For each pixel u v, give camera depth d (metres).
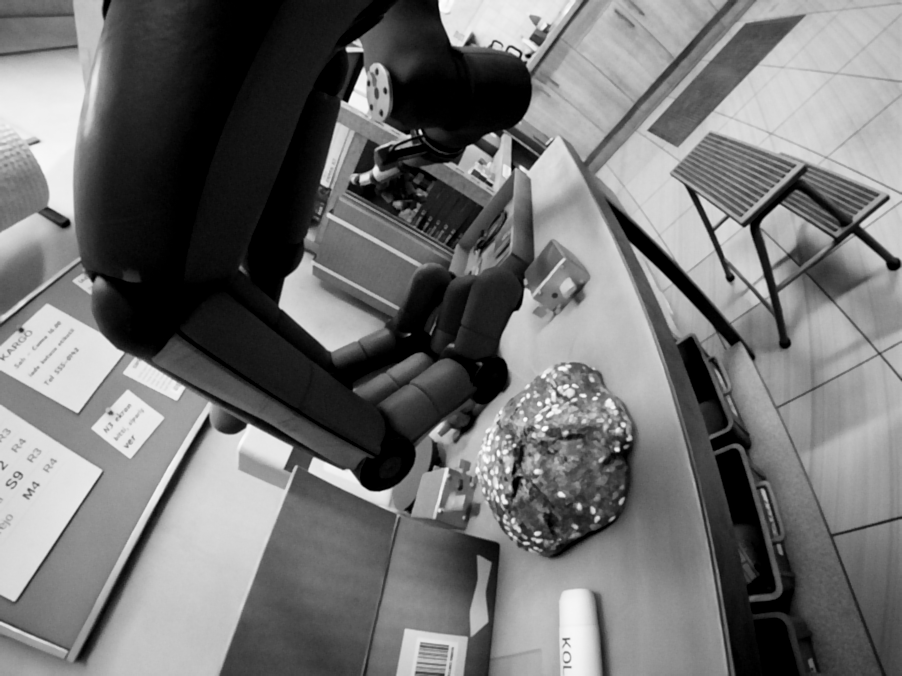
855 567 0.365
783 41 0.943
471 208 0.752
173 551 0.378
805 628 0.324
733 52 1.243
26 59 0.610
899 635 0.266
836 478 0.464
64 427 0.357
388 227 0.662
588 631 0.105
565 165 0.430
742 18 1.247
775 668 0.333
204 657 0.319
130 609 0.302
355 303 0.859
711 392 0.739
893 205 0.496
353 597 0.134
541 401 0.188
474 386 0.082
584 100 1.878
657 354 0.163
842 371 0.531
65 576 0.270
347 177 0.693
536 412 0.182
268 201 0.073
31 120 0.543
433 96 0.210
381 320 0.874
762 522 0.396
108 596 0.288
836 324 0.575
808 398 0.586
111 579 0.300
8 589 0.222
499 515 0.170
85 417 0.384
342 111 0.580
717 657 0.070
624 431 0.148
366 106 1.715
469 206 0.749
